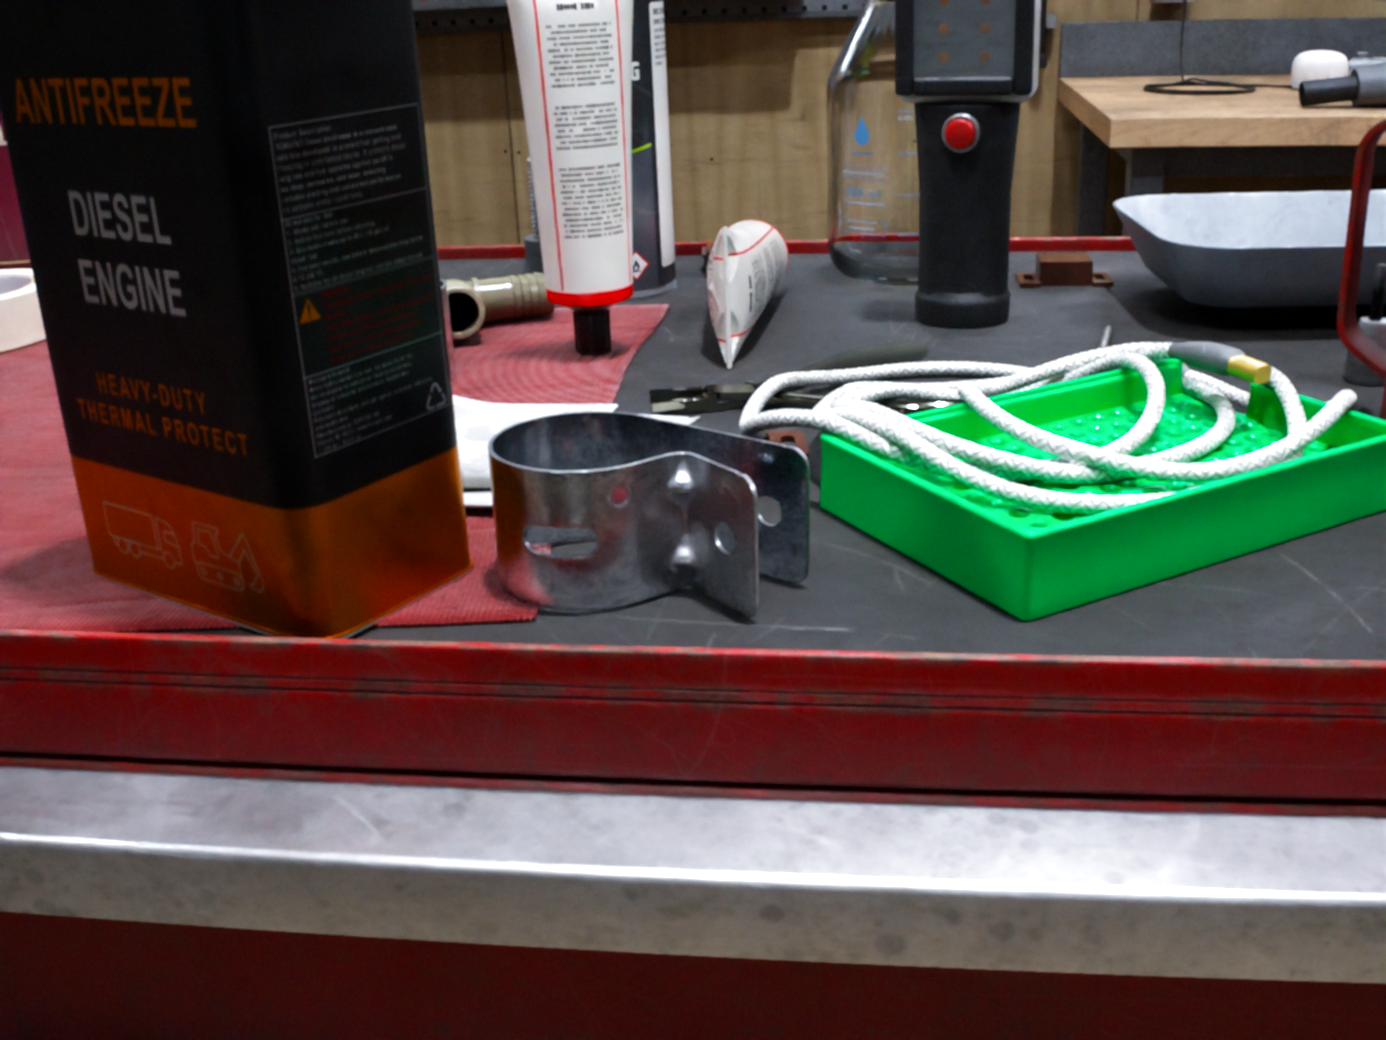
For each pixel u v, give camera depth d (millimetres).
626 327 674
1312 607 371
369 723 368
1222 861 327
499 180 2890
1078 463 431
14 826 361
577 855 341
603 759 363
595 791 367
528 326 685
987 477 410
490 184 2896
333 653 361
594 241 599
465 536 408
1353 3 2556
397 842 349
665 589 393
